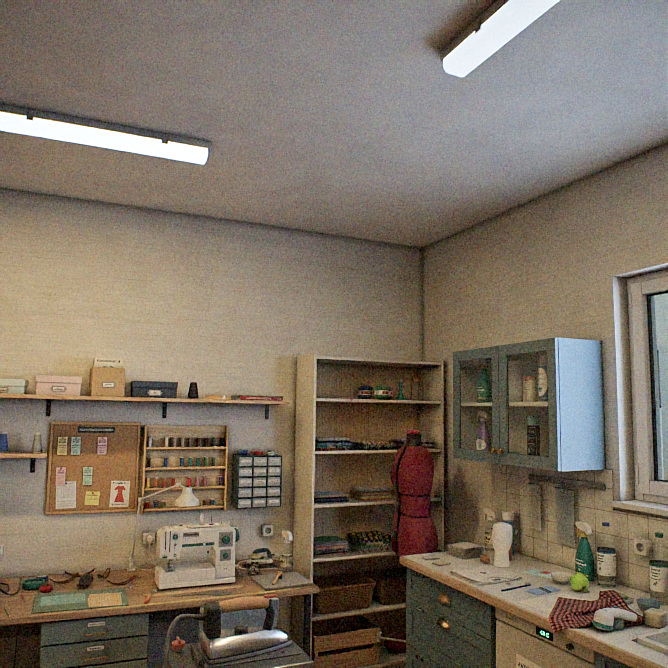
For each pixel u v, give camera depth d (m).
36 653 3.153
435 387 4.099
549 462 2.759
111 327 3.498
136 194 3.411
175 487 3.507
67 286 3.419
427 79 2.179
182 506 3.522
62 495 3.283
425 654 3.023
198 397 3.669
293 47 1.995
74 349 3.401
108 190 3.349
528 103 2.333
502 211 3.615
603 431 2.848
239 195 3.416
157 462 3.497
